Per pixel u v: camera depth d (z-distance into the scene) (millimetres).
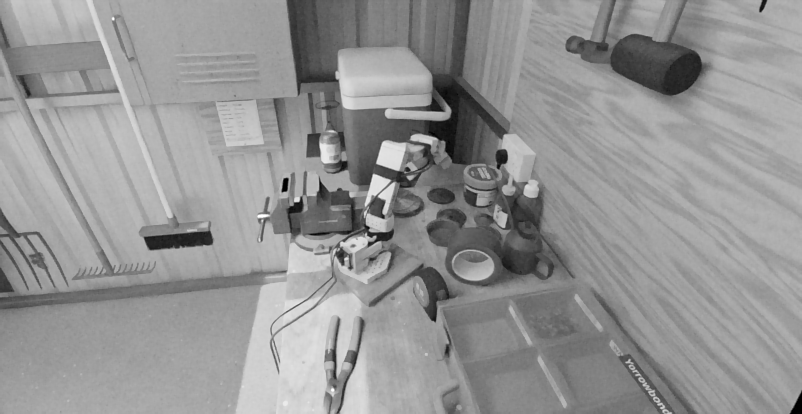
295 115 1527
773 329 407
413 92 1041
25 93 1281
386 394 581
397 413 557
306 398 574
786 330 391
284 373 608
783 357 394
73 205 1447
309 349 645
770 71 391
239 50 1065
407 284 773
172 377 1515
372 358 633
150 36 1006
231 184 1666
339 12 1343
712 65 458
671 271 545
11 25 1192
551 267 742
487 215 968
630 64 500
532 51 875
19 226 1587
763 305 418
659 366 578
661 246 560
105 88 1348
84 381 1485
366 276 752
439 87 1563
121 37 967
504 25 1116
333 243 856
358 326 669
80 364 1547
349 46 1414
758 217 419
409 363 626
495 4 1170
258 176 1651
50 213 1595
